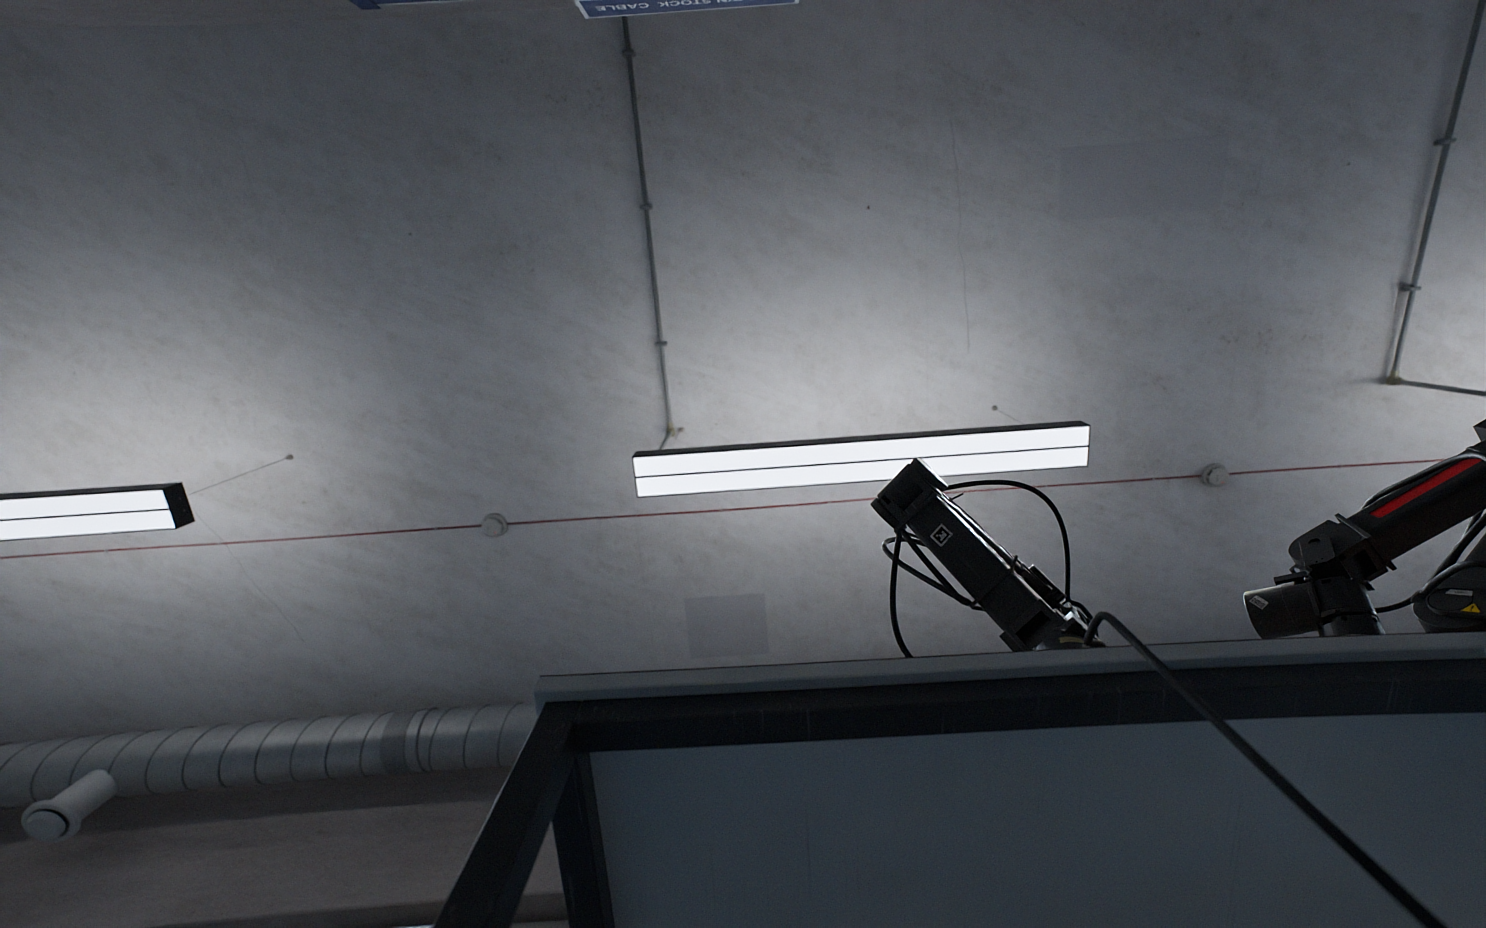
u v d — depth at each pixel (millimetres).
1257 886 641
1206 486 2890
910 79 2443
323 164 2499
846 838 621
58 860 2836
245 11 2285
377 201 2535
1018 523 2926
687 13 2377
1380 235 2616
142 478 2823
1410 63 2457
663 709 557
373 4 1376
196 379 2712
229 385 2720
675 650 3078
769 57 2418
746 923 648
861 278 2634
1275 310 2687
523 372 2719
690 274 2622
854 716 549
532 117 2462
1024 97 2464
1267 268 2642
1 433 2765
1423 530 844
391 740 2821
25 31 2385
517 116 2461
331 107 2448
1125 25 2406
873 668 581
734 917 646
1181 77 2454
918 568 2979
